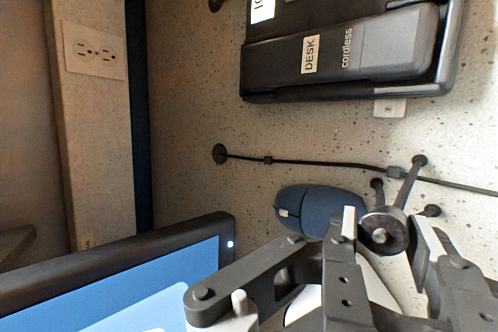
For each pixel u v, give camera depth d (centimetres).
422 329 6.3
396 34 16.2
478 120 18.0
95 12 35.3
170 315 16.1
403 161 21.5
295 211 25.4
